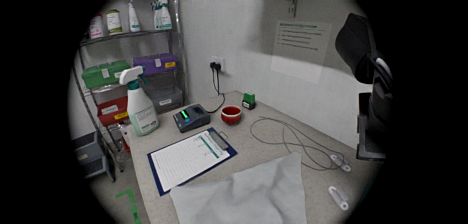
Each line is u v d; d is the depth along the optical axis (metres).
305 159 0.416
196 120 0.529
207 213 0.275
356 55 0.137
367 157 0.155
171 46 1.530
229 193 0.317
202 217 0.266
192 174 0.370
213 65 0.902
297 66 0.526
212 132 0.507
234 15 0.695
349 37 0.147
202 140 0.484
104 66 1.031
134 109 0.450
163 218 0.274
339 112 0.454
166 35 1.451
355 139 0.432
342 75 0.415
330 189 0.322
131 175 1.284
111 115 1.116
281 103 0.640
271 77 0.640
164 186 0.336
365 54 0.126
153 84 1.568
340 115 0.454
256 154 0.437
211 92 1.143
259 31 0.612
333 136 0.493
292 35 0.502
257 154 0.437
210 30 0.896
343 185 0.331
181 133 0.522
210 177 0.368
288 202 0.306
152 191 0.326
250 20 0.629
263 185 0.334
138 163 0.398
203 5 0.870
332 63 0.428
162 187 0.335
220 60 0.859
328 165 0.392
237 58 0.779
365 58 0.127
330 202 0.297
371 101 0.142
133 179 1.249
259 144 0.474
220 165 0.402
